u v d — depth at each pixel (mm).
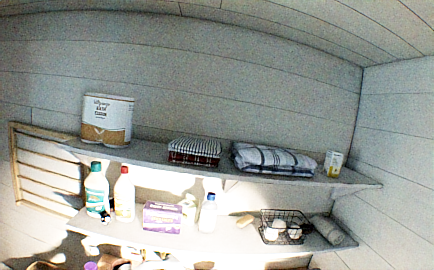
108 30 759
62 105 777
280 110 912
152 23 783
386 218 643
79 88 780
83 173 798
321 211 1035
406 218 542
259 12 665
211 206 754
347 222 881
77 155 627
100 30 753
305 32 743
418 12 339
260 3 598
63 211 836
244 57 856
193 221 826
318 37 755
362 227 767
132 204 724
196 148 621
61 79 758
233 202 952
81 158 658
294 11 598
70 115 791
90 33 747
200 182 916
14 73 702
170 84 835
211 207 753
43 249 862
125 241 599
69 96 777
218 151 625
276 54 871
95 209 665
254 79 876
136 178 876
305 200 1006
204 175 596
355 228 811
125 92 815
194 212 819
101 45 765
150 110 841
